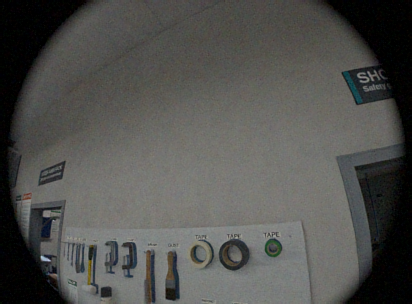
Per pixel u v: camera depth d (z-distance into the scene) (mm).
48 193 1659
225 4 1320
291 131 798
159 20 1478
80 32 1457
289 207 710
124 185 1164
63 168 1626
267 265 659
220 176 884
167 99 1235
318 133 743
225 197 840
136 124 1302
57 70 1831
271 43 997
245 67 1024
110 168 1284
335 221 621
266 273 651
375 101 664
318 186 684
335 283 553
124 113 1419
